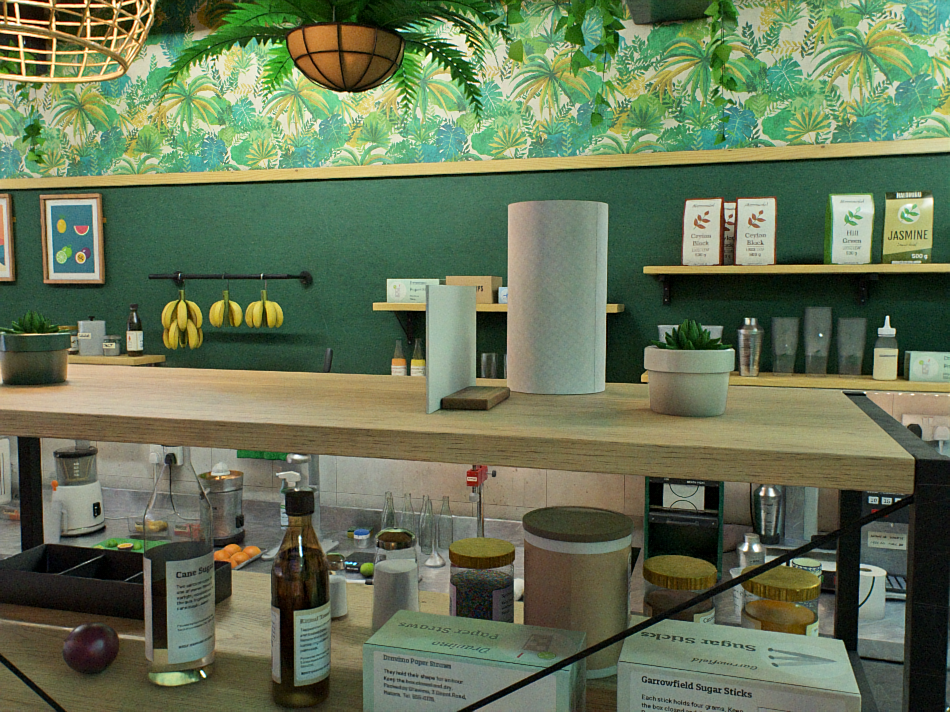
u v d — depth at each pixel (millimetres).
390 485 3502
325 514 3552
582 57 2269
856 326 2942
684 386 840
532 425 786
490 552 1041
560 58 3164
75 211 3834
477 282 3131
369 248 3446
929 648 647
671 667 761
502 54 3226
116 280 3812
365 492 3538
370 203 3430
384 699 852
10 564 1270
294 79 3484
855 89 2887
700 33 3015
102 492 3872
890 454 654
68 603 1184
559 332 1012
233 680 976
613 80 3114
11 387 1084
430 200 3355
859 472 652
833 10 2888
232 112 3578
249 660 1028
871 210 2726
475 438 740
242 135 3573
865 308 2930
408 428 767
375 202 3423
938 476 636
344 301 3497
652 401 872
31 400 957
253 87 3540
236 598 1233
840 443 700
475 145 3284
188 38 3610
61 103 3821
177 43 3627
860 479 652
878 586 2469
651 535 2960
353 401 954
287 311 3577
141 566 1286
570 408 902
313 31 1801
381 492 3516
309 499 910
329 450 782
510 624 907
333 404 928
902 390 2685
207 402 943
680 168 3070
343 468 3559
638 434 739
